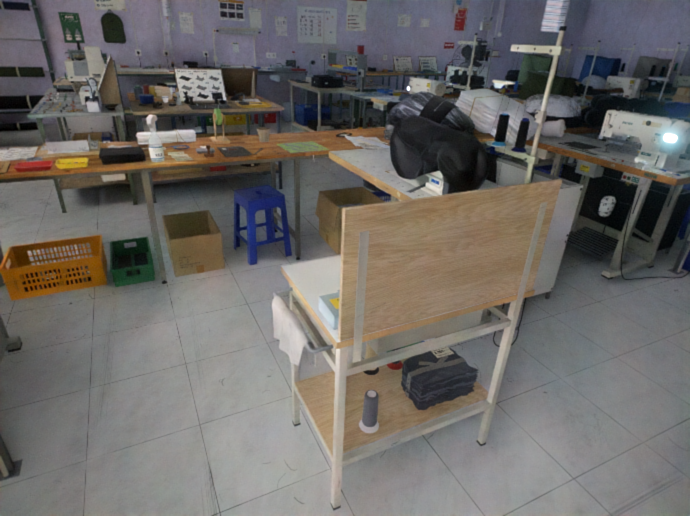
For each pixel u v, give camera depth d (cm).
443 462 165.3
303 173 501.4
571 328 246.3
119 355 212.7
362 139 314.1
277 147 283.9
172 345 220.7
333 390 163.8
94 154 250.8
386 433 147.0
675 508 152.7
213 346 221.1
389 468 162.2
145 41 703.5
